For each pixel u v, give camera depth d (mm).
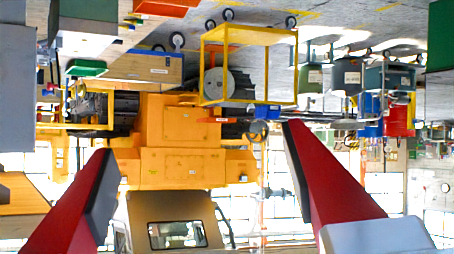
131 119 6431
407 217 90
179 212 6927
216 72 5862
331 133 23138
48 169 13654
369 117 6223
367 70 6203
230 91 5929
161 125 6379
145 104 6393
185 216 6918
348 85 5767
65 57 2201
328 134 23076
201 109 6569
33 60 1007
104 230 128
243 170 6817
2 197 365
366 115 6214
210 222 6989
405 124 8306
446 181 23138
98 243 125
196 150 6559
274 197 22660
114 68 4845
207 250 6466
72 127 5710
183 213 6938
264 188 20660
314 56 5935
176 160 6444
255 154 15021
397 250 83
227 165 6727
